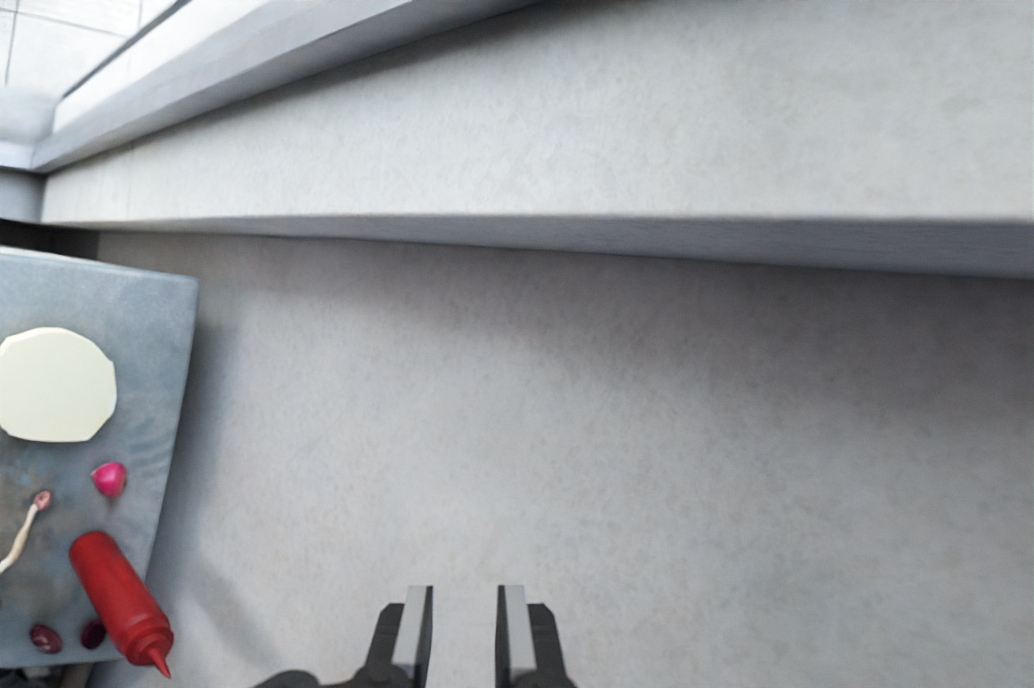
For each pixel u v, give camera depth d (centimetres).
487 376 30.4
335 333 46.7
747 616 12.1
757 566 12.3
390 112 27.7
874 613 8.1
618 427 20.7
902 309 8.9
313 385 48.7
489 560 27.1
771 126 9.1
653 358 19.2
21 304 53.1
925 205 5.5
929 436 7.7
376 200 28.7
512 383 28.4
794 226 8.8
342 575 40.0
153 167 61.1
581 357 23.7
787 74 8.5
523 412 27.2
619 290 21.7
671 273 18.6
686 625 14.5
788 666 10.1
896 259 8.0
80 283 54.2
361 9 25.2
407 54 26.2
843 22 6.9
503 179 20.2
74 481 56.1
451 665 27.2
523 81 18.9
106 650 59.5
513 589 9.2
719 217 10.8
